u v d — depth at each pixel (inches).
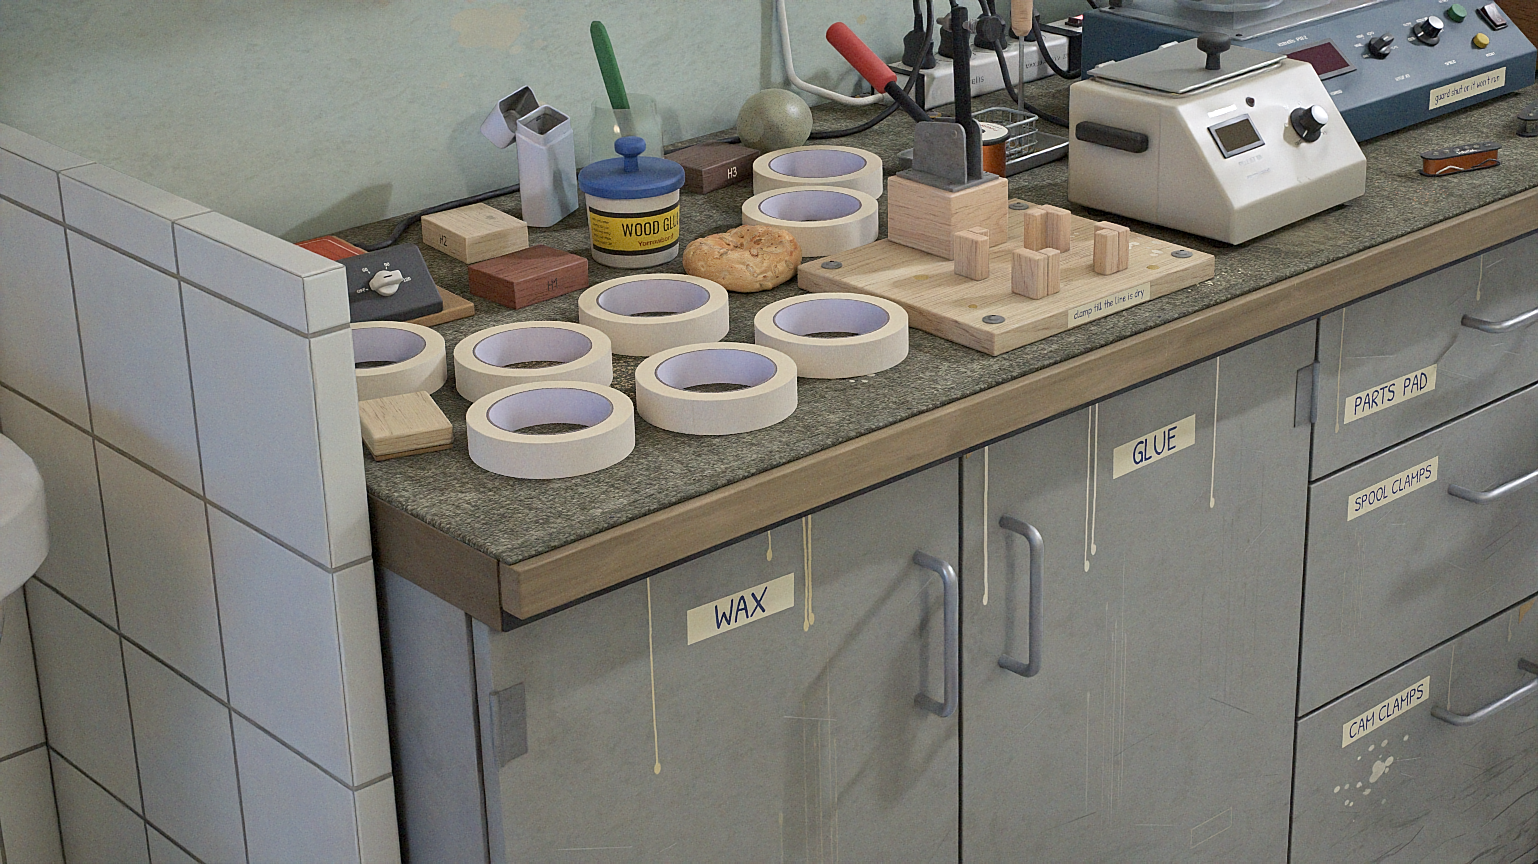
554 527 61.51
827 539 68.54
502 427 66.68
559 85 87.13
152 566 71.04
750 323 73.92
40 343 72.67
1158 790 81.49
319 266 61.08
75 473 73.25
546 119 83.56
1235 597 81.40
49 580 76.79
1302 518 82.64
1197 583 79.88
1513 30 93.25
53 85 75.19
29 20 74.17
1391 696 89.02
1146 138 79.00
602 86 88.33
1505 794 96.07
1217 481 79.14
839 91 95.60
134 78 76.82
